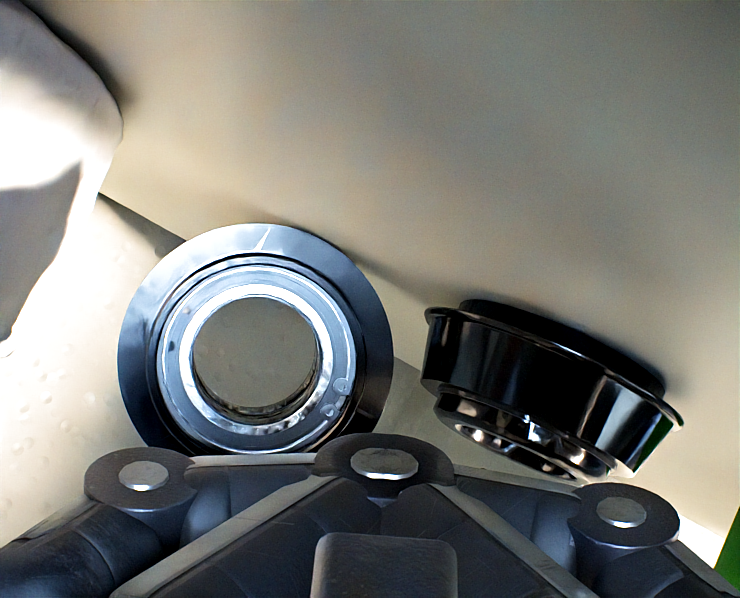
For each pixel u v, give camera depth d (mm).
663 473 400
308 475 225
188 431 309
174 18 212
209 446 310
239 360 403
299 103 224
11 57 234
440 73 185
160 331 302
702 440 333
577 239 227
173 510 217
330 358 311
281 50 204
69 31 243
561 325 285
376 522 219
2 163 237
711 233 197
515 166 207
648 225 206
